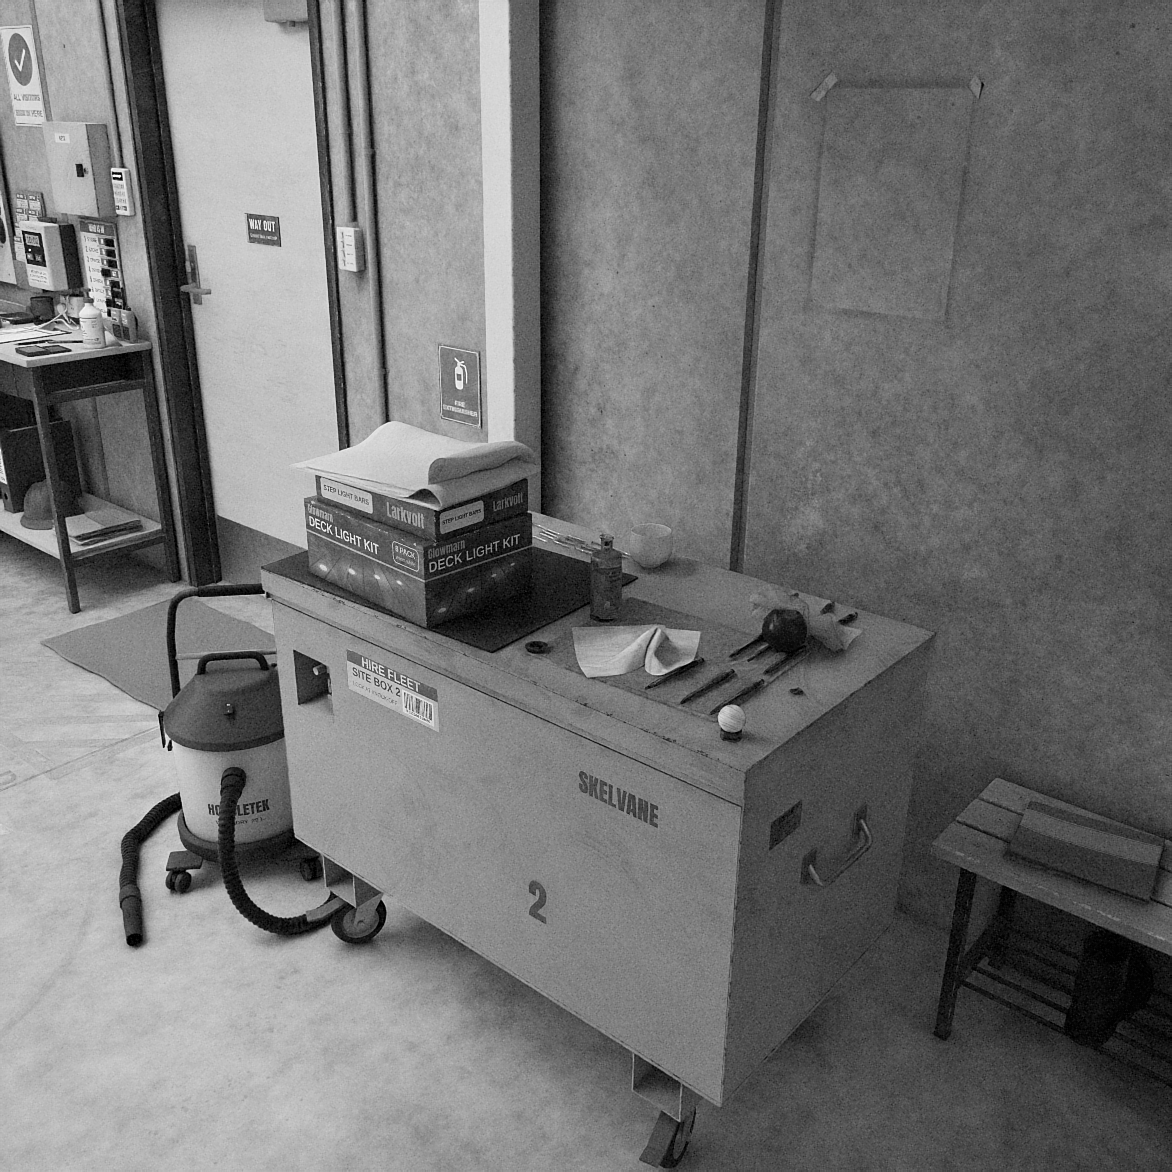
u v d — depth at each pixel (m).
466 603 2.040
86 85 3.933
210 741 2.596
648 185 2.570
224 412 4.131
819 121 2.269
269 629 4.071
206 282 3.975
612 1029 1.960
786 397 2.492
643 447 2.790
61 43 3.960
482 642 1.940
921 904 2.636
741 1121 2.123
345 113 3.119
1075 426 2.114
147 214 3.903
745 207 2.428
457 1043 2.290
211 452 4.264
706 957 1.759
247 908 2.525
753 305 2.494
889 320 2.290
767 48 2.304
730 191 2.440
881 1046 2.297
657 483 2.793
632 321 2.705
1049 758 2.331
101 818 2.991
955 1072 2.238
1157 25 1.856
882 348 2.316
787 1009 1.941
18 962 2.491
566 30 2.596
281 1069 2.224
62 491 4.415
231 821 2.517
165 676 3.717
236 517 4.278
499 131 2.649
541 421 2.987
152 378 4.168
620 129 2.576
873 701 1.872
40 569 4.563
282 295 3.716
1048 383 2.123
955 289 2.187
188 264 3.970
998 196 2.088
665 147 2.514
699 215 2.506
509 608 2.073
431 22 2.849
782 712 1.739
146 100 3.787
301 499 3.971
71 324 4.420
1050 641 2.260
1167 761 2.177
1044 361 2.117
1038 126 2.012
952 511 2.317
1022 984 2.465
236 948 2.539
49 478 3.977
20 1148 2.053
